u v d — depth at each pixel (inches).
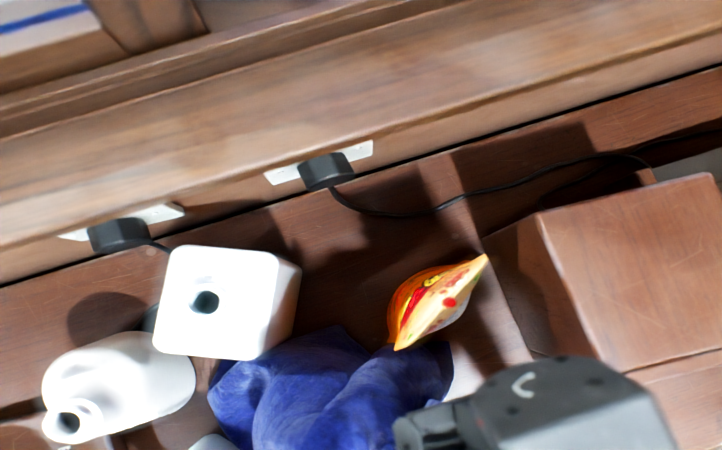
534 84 15.09
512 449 9.43
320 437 16.10
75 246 22.58
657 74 24.95
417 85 14.90
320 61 14.96
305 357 19.81
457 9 15.16
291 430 16.88
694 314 16.44
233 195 22.46
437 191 25.01
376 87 14.89
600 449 9.57
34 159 14.58
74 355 19.09
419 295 19.27
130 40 12.87
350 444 16.10
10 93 13.20
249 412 22.86
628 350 16.30
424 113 14.83
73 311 24.26
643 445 9.63
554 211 16.78
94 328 24.18
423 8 14.82
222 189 21.04
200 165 14.60
